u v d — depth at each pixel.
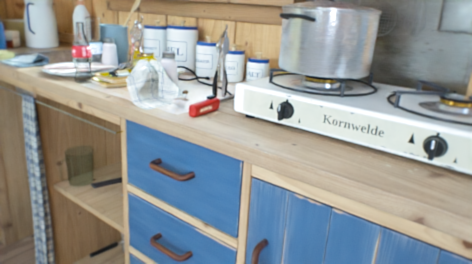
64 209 1.430
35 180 1.303
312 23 0.755
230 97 0.958
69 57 1.757
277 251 0.734
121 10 1.691
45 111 1.285
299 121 0.760
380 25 1.029
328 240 0.657
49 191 1.364
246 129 0.781
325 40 0.754
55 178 1.371
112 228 1.641
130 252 1.086
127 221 1.053
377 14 0.769
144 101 0.928
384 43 1.032
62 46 1.880
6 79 1.373
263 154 0.669
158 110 0.880
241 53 1.231
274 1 1.126
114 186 1.373
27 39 1.776
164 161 0.896
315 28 0.755
